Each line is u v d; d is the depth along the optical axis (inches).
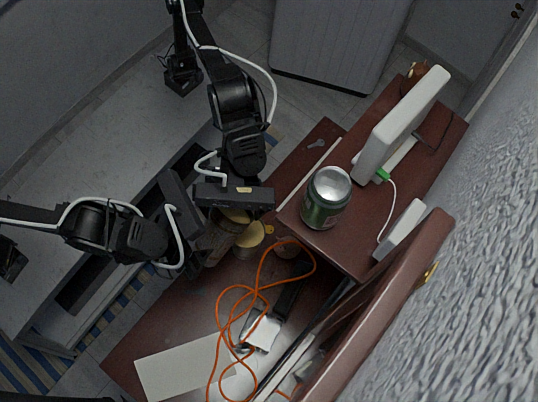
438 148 33.19
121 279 69.17
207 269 45.18
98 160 55.83
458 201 16.03
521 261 6.22
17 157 79.00
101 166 55.55
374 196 31.18
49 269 49.98
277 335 43.24
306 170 50.25
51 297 49.94
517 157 10.91
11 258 47.03
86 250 29.90
